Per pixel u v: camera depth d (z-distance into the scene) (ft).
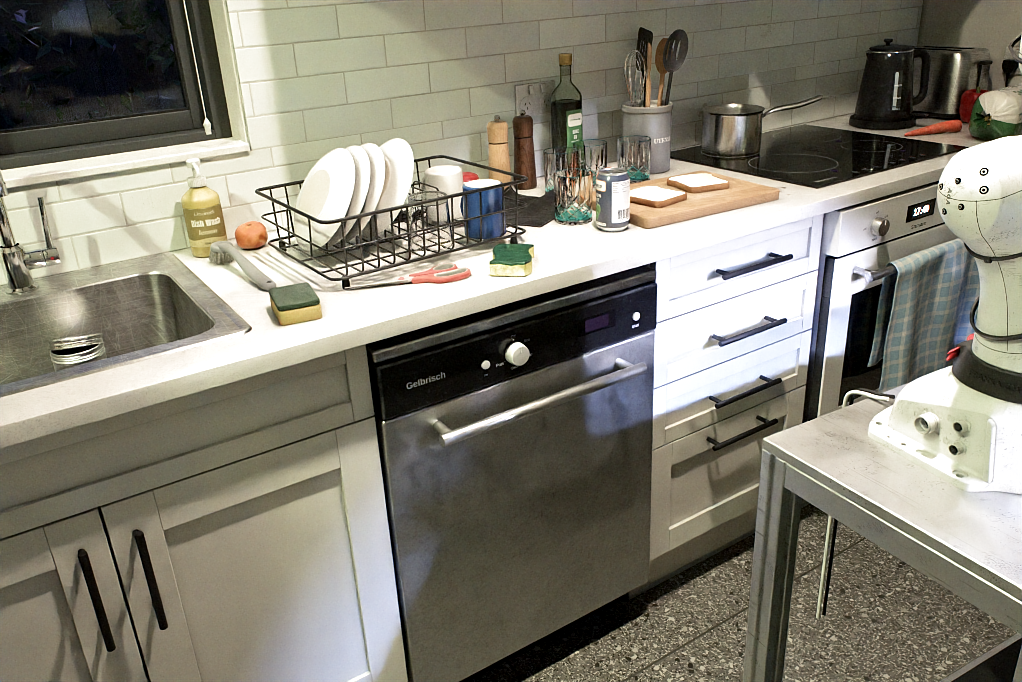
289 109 5.673
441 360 4.621
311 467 4.441
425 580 5.078
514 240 5.284
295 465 4.384
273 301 4.327
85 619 4.016
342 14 5.670
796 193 6.096
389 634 5.107
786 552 3.749
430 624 5.214
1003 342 3.033
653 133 6.717
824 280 6.373
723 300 5.867
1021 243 2.796
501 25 6.347
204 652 4.464
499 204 5.146
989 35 8.543
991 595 2.797
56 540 3.823
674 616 6.469
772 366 6.434
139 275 5.121
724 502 6.603
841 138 7.687
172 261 5.304
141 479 3.954
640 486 5.913
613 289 5.191
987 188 2.728
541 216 5.845
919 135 7.735
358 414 4.498
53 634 3.980
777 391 6.527
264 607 4.583
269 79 5.540
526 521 5.396
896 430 3.505
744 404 6.347
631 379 5.521
